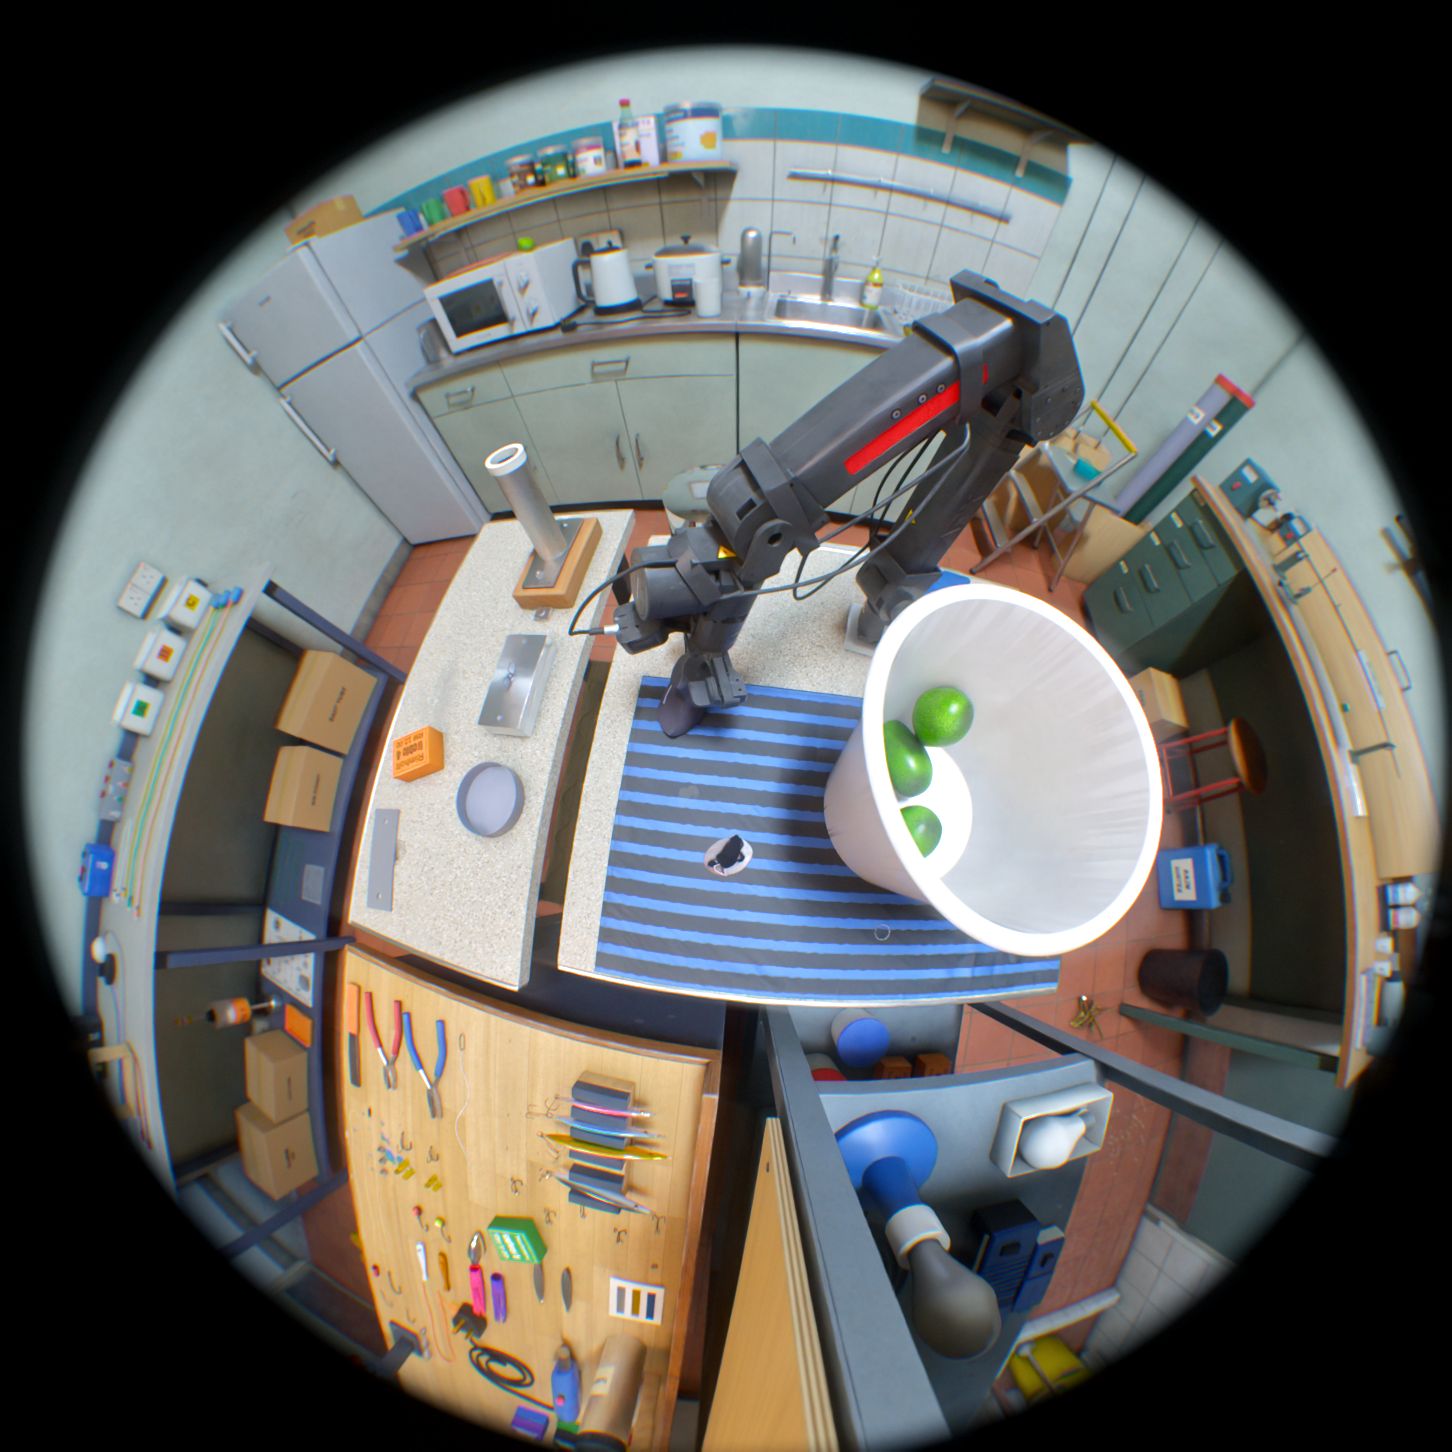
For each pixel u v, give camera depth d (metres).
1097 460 1.072
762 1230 0.166
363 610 1.402
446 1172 0.270
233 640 0.556
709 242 0.719
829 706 0.507
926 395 0.165
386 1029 0.326
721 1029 0.455
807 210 0.586
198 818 0.693
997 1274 0.162
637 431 1.156
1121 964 1.002
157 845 0.376
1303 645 0.457
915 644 0.290
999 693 0.351
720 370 0.916
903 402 0.169
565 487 1.414
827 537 0.261
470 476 1.296
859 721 0.316
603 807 0.472
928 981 0.404
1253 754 0.728
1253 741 0.741
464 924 0.372
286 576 0.950
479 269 0.556
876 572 0.403
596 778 0.483
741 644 0.535
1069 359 0.126
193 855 0.663
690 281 0.726
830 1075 0.505
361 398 0.761
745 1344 0.109
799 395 0.978
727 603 0.307
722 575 0.284
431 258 0.600
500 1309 0.196
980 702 0.379
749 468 0.219
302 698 0.921
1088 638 0.241
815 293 0.868
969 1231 0.211
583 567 0.493
